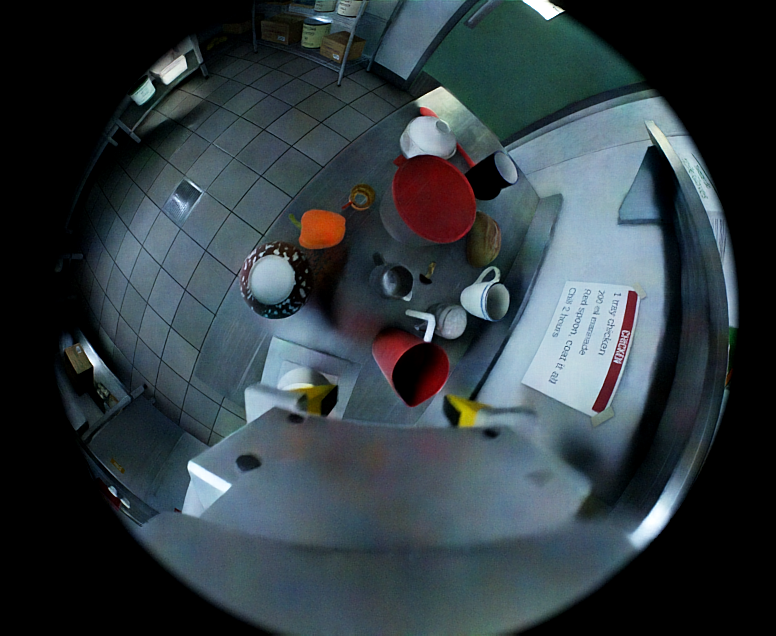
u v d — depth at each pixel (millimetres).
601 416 199
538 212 582
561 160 613
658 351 149
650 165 117
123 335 667
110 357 580
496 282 418
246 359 359
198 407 991
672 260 147
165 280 827
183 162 710
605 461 150
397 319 464
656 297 178
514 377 403
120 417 384
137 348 743
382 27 540
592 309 308
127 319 684
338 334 423
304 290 291
